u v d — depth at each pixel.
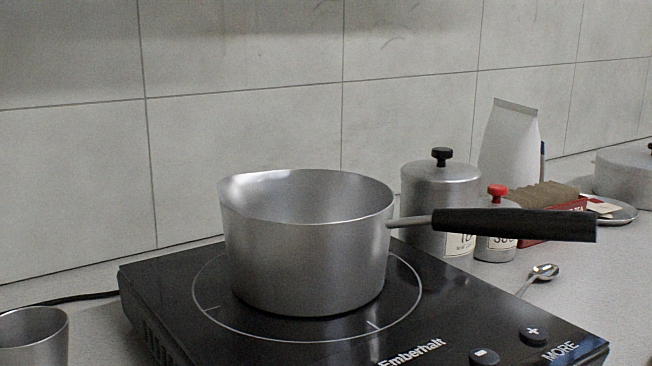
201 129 0.756
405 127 0.963
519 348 0.446
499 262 0.733
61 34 0.634
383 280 0.533
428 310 0.500
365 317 0.488
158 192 0.744
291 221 0.613
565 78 1.185
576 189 0.828
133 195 0.726
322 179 0.604
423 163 0.695
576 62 1.193
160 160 0.735
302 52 0.814
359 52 0.870
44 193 0.665
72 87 0.654
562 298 0.647
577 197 0.828
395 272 0.571
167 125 0.728
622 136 1.373
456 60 0.992
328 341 0.453
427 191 0.648
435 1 0.931
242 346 0.446
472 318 0.488
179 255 0.605
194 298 0.517
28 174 0.650
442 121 1.010
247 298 0.501
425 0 0.919
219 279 0.553
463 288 0.540
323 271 0.469
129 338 0.562
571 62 1.183
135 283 0.544
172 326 0.472
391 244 0.637
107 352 0.540
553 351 0.443
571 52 1.174
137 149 0.714
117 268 0.710
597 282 0.685
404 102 0.948
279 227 0.456
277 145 0.829
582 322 0.598
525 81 1.113
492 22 1.020
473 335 0.463
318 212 0.613
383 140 0.943
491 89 1.063
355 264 0.479
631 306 0.631
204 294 0.524
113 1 0.656
